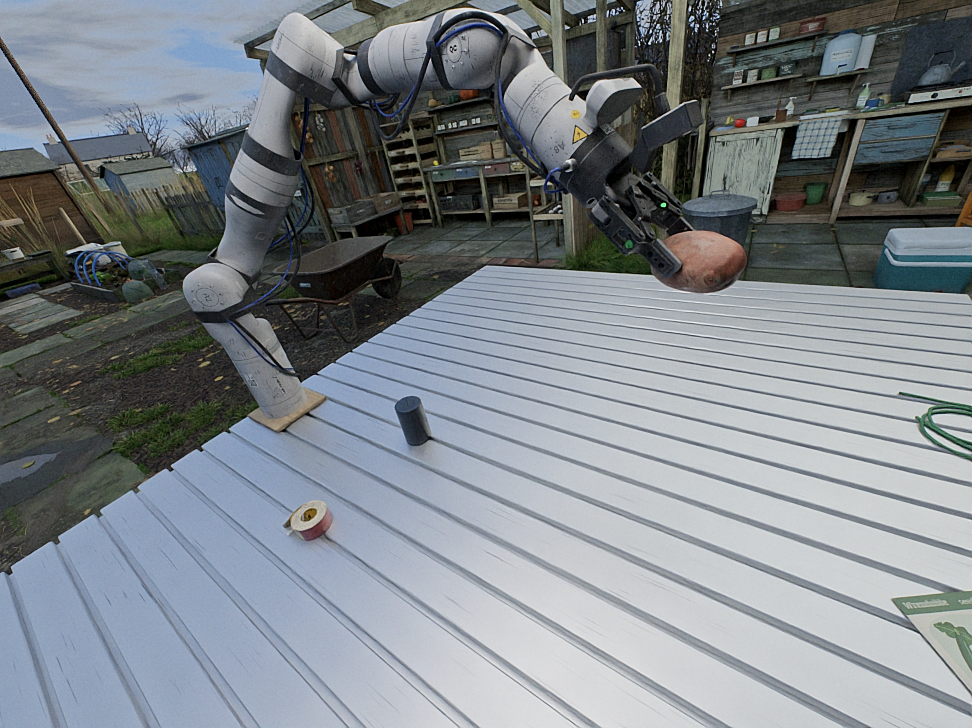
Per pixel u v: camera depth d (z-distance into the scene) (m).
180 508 0.665
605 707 0.363
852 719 0.333
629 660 0.390
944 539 0.440
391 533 0.559
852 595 0.408
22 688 0.457
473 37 0.395
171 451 2.151
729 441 0.606
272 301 2.325
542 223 5.248
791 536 0.474
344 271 2.824
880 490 0.502
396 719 0.379
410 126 5.351
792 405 0.650
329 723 0.384
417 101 5.732
